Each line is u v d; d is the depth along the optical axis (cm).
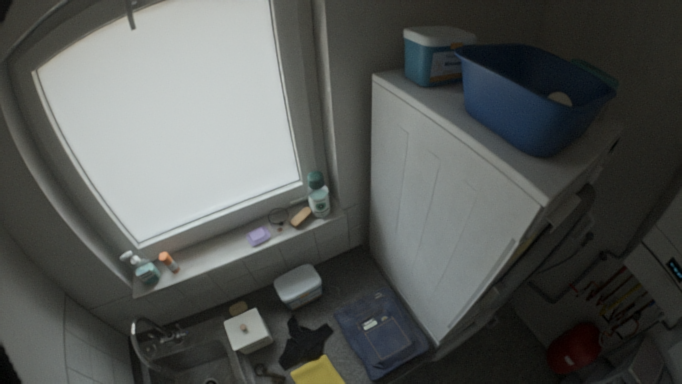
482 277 59.7
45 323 40.9
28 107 33.6
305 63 75.5
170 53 54.9
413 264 92.2
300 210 106.8
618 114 82.4
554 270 141.2
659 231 55.3
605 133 52.8
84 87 45.3
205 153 77.2
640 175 79.3
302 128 86.8
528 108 39.7
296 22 64.6
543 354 153.5
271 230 99.8
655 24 48.0
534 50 59.3
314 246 115.4
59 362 37.9
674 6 32.8
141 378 77.1
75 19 32.6
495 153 46.0
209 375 100.4
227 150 80.7
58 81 39.0
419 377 155.6
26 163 35.8
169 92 60.7
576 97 53.7
